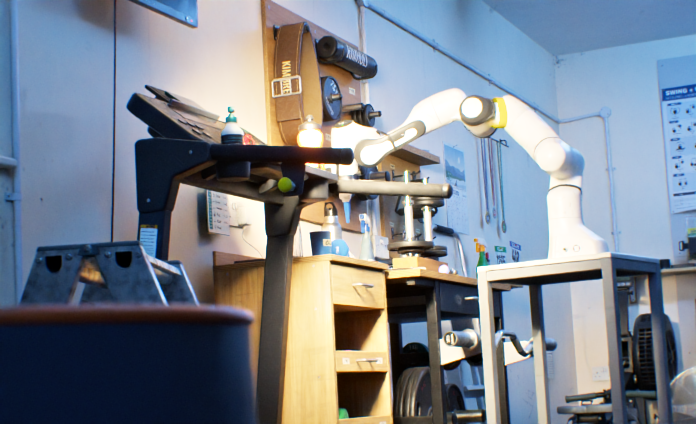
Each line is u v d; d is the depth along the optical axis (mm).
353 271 4205
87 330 536
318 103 4854
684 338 8038
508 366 7042
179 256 4113
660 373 4368
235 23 4604
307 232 4964
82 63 3740
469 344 4460
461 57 6835
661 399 4360
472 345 4493
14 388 523
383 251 5511
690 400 7264
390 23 5960
